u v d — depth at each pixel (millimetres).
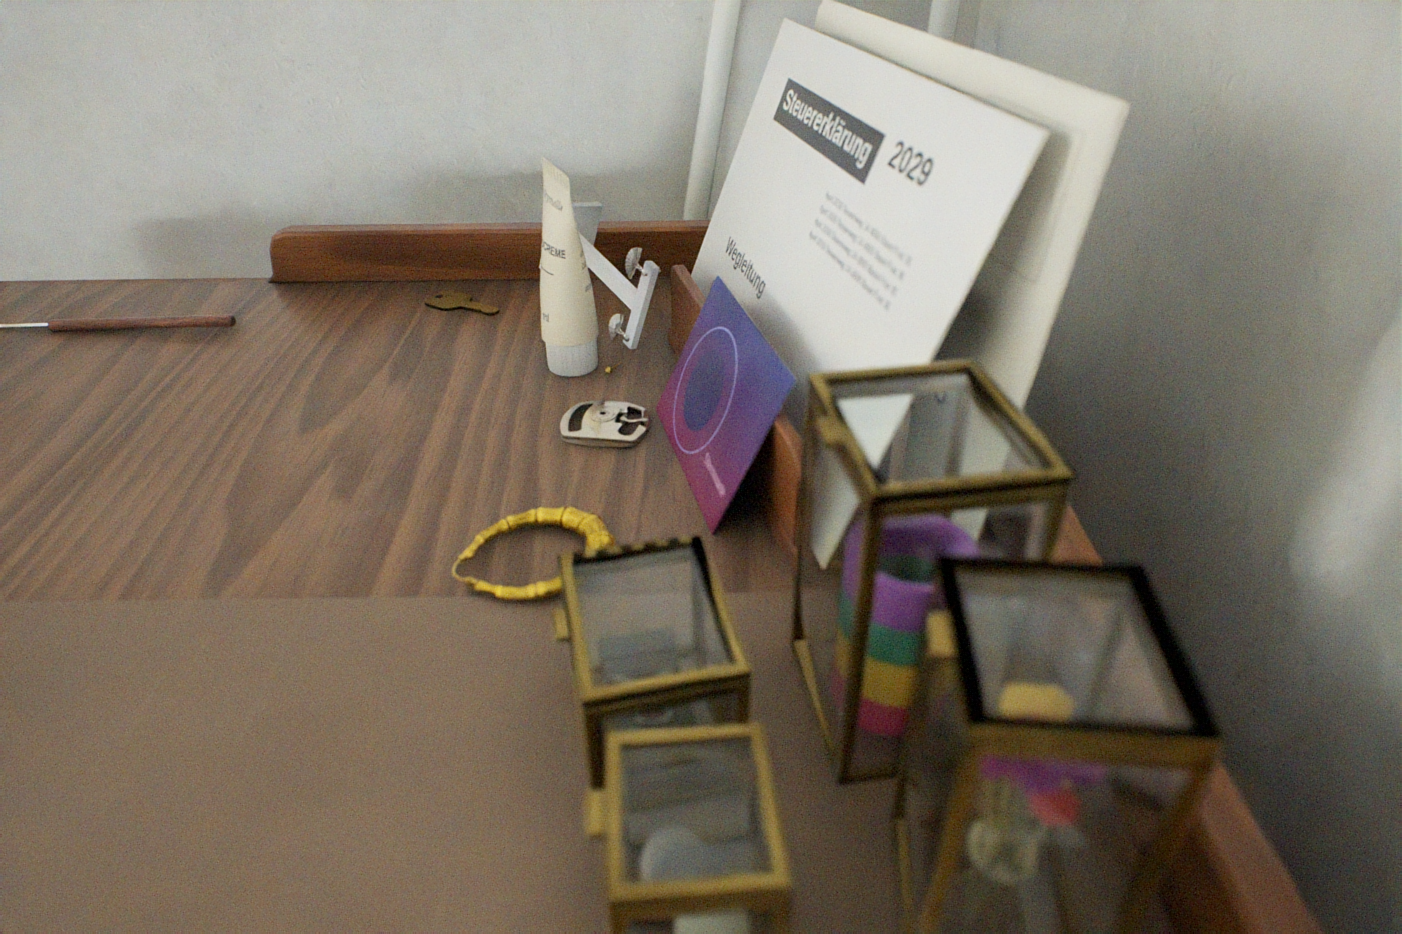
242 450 428
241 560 361
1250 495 357
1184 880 228
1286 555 336
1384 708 289
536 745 283
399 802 266
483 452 425
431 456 423
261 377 488
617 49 688
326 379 485
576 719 291
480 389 475
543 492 398
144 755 281
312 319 548
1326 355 313
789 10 675
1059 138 272
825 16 426
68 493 401
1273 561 343
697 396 414
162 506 392
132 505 393
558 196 436
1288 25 331
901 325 316
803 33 426
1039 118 280
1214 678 383
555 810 263
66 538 374
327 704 297
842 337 351
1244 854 215
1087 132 262
